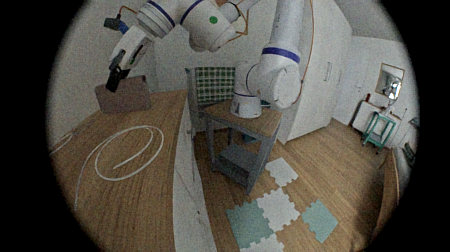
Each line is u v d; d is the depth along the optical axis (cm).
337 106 208.1
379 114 78.5
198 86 75.7
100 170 6.4
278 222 49.6
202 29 19.4
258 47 114.3
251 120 52.4
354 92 156.1
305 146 125.9
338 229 30.8
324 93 114.0
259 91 37.5
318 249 24.8
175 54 89.2
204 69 71.6
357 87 143.7
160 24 15.1
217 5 76.2
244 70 45.1
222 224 50.9
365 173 64.4
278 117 57.2
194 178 51.7
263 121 52.0
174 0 12.9
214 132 148.6
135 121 17.7
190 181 21.9
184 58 94.5
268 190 75.3
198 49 33.8
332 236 28.5
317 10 55.3
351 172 73.6
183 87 108.1
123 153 9.9
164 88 100.6
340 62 101.5
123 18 25.7
